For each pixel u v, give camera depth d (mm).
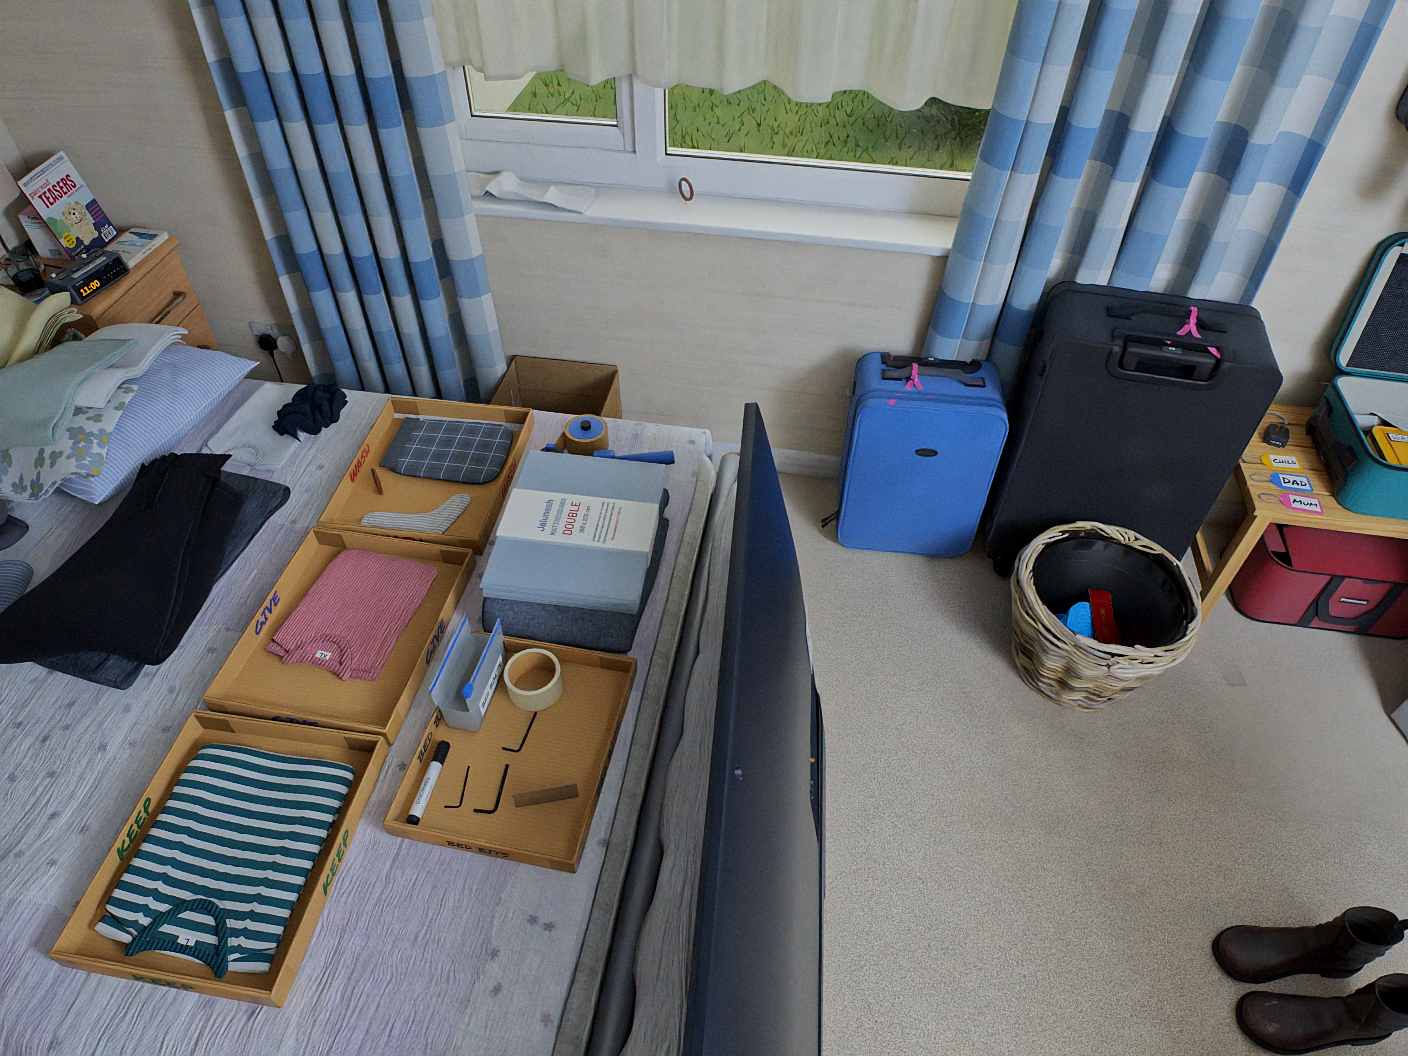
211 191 2342
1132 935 1786
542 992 1168
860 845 1916
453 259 2227
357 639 1559
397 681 1515
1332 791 2003
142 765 1404
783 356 2433
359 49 1860
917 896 1841
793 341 2394
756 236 2161
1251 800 1988
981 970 1741
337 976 1189
